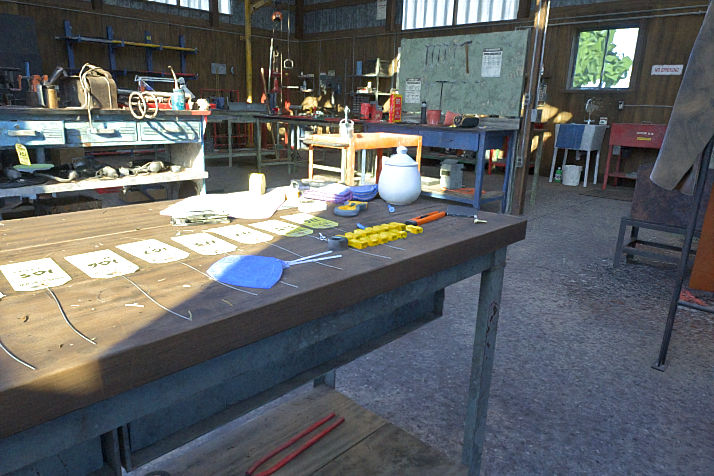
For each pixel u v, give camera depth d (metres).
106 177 3.100
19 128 2.581
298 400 1.437
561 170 7.592
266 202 1.098
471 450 1.126
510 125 4.919
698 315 2.691
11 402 0.392
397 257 0.748
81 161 3.287
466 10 8.620
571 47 7.352
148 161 3.534
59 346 0.450
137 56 8.940
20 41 7.649
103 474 0.604
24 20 7.631
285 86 10.886
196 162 3.557
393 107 5.485
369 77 10.139
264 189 1.208
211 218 0.908
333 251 0.767
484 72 5.037
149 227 0.872
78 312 0.524
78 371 0.425
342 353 0.895
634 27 6.897
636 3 6.814
